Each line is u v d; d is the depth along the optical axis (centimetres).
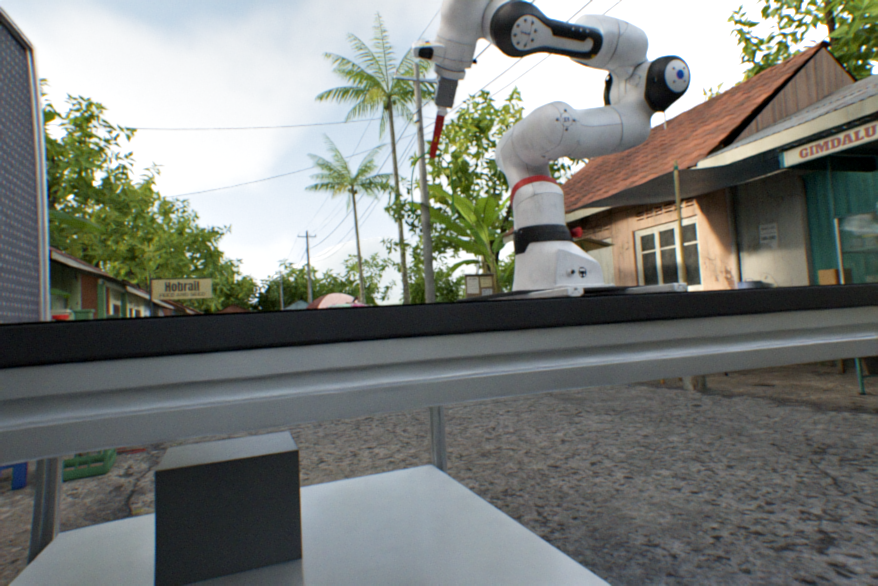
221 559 128.0
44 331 26.6
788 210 678.9
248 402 30.6
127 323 27.9
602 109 121.1
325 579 122.5
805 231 663.9
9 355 26.1
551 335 38.3
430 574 121.6
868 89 632.9
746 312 44.2
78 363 27.8
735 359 44.5
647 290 101.4
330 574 124.8
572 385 38.6
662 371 41.7
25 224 162.3
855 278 618.8
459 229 1450.8
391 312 33.1
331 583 120.4
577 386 38.8
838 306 48.3
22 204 161.1
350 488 189.2
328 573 125.3
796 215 669.7
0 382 26.7
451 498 171.6
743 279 740.2
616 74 127.4
